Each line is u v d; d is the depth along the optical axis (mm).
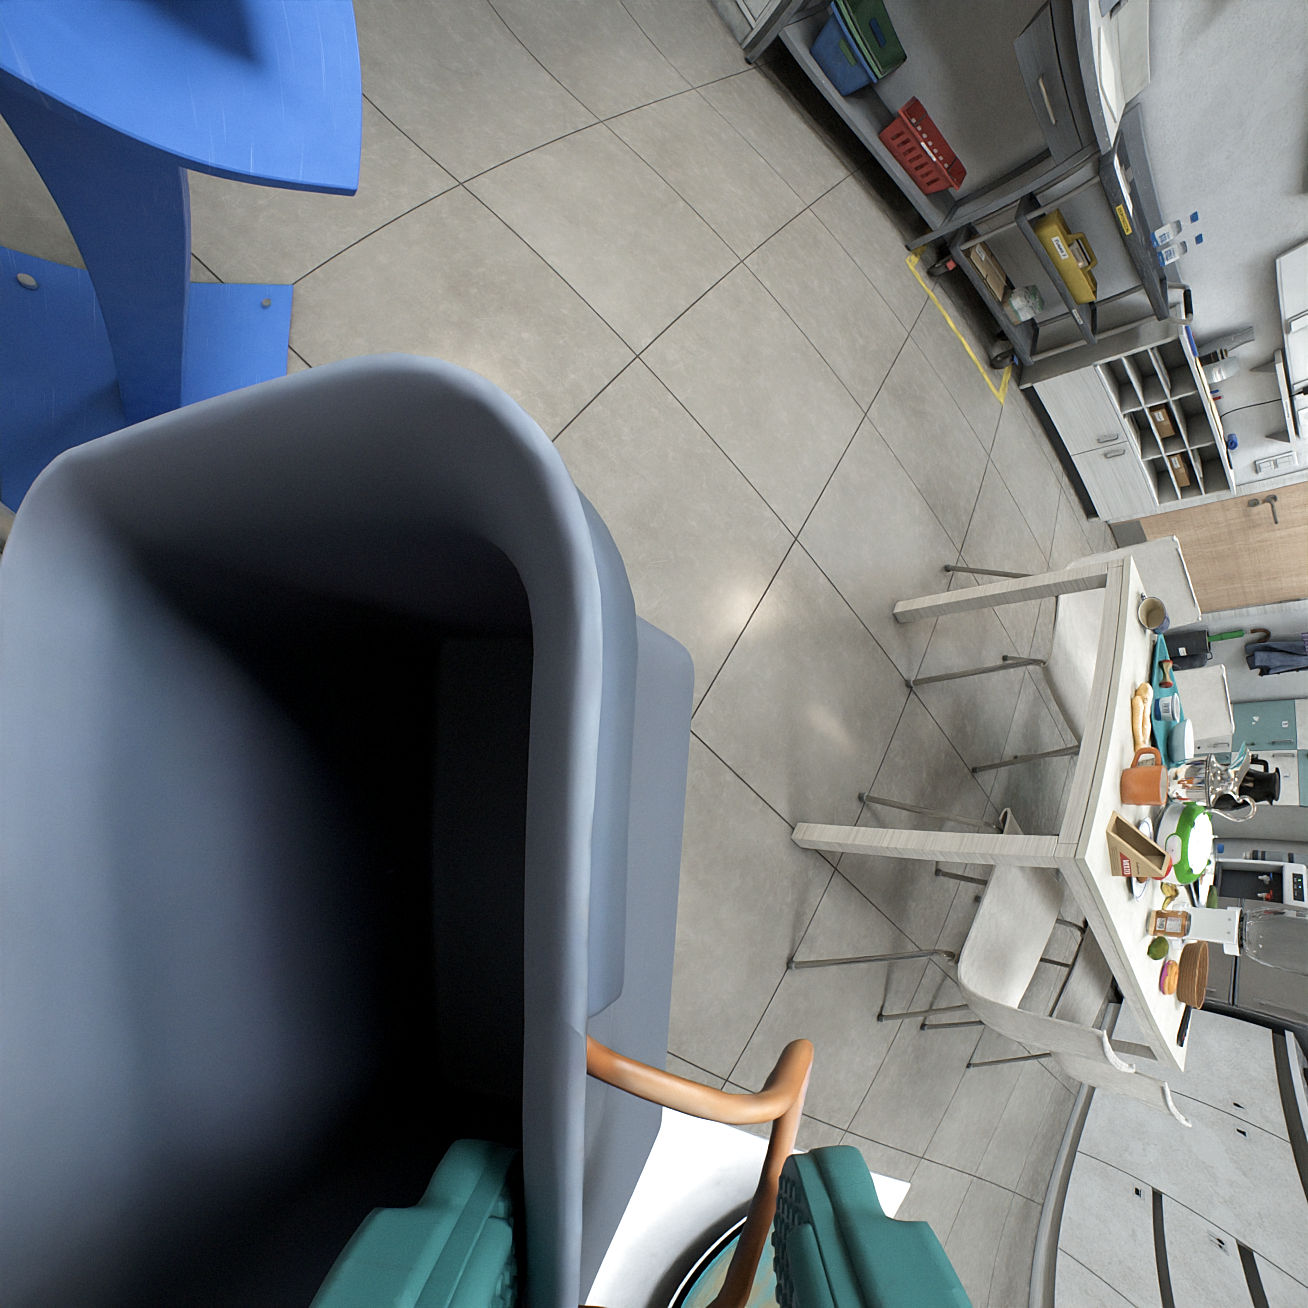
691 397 1593
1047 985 2520
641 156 1602
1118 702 1190
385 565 116
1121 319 2472
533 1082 67
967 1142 2126
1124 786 1159
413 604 151
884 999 1817
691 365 1605
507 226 1342
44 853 104
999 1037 2249
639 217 1567
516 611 151
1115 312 2464
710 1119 70
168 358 748
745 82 1974
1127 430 2623
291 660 163
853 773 1793
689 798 1477
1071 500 3058
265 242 1027
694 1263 319
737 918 1524
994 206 2027
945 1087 2015
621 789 77
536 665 69
